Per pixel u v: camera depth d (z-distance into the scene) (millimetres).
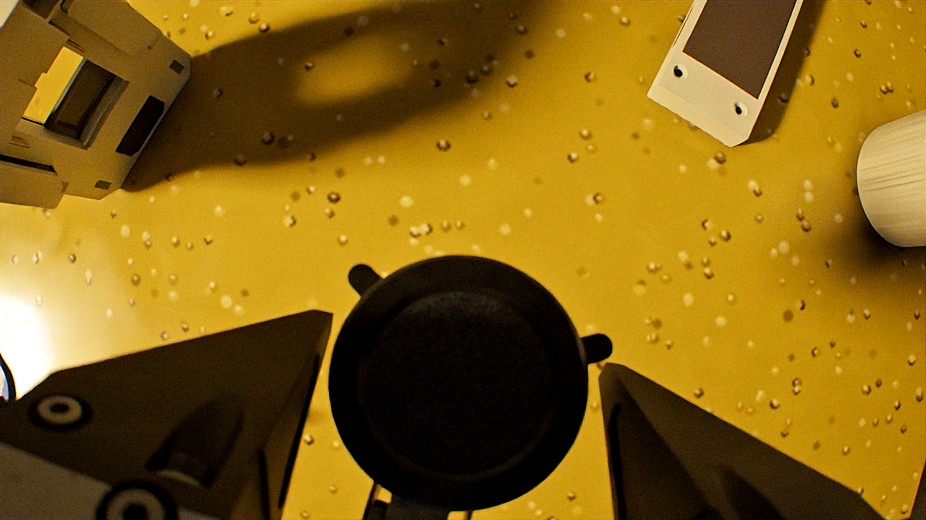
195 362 74
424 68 239
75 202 239
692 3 238
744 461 78
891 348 230
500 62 238
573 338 97
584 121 237
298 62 240
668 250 234
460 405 95
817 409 230
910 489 227
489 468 92
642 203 235
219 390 69
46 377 57
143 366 68
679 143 236
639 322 233
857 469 228
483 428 94
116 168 227
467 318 99
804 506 66
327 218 237
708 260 233
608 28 238
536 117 237
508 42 238
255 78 240
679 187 235
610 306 233
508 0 239
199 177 238
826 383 230
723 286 233
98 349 236
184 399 64
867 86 235
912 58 235
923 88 235
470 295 100
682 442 82
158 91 224
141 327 236
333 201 237
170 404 62
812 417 230
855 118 235
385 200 237
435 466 92
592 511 230
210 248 237
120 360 68
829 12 237
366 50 239
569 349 96
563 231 235
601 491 230
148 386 64
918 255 231
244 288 236
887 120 234
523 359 97
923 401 228
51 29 129
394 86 238
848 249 232
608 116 236
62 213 239
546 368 97
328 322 102
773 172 234
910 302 231
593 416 232
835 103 235
